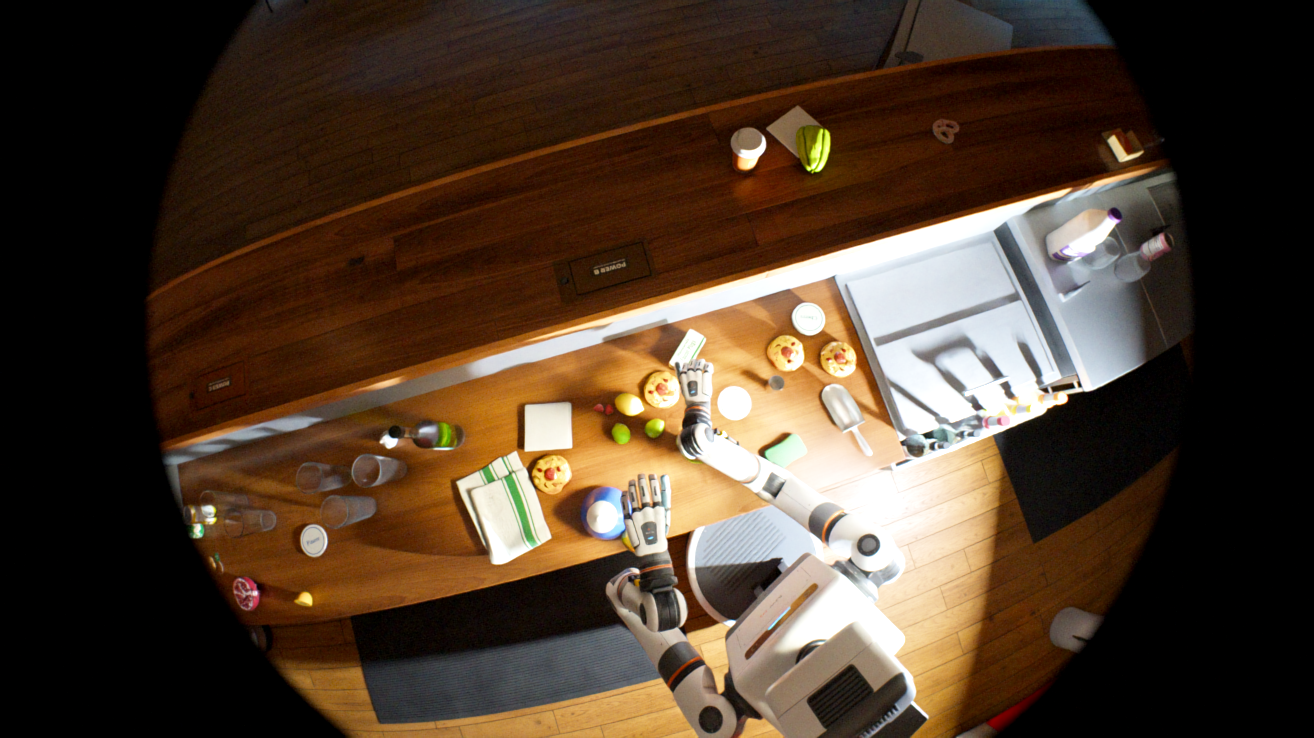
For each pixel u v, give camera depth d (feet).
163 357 3.533
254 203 8.042
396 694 5.763
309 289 3.673
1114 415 6.644
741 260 3.663
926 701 5.650
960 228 4.285
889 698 1.771
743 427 4.221
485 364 4.042
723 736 2.471
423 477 4.142
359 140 8.335
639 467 4.143
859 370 4.343
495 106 8.436
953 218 3.735
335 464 4.178
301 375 3.471
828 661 2.005
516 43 8.871
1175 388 6.699
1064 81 4.167
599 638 6.009
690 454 3.202
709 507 4.039
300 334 3.565
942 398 4.217
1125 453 6.466
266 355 3.521
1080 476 6.406
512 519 4.016
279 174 8.201
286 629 5.984
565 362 4.416
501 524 4.005
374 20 9.265
